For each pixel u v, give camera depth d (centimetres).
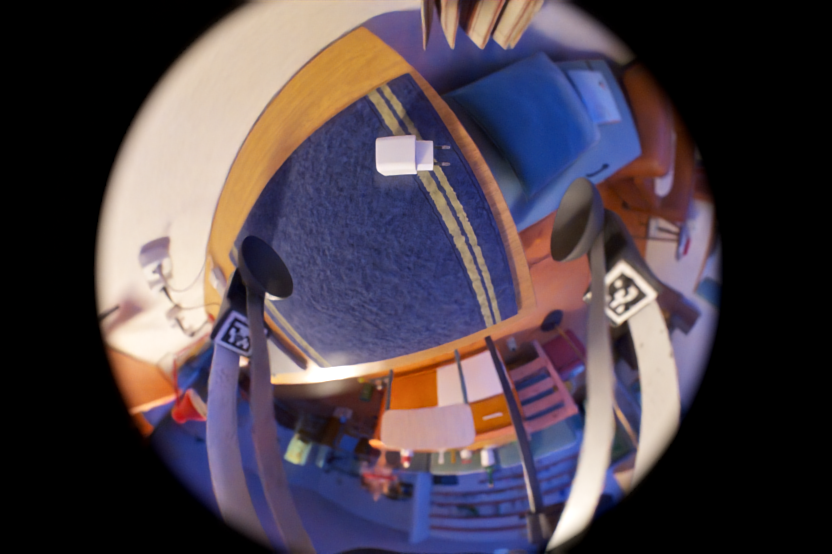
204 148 9.7
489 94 20.2
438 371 129.5
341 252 21.6
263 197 18.7
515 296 22.7
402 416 49.9
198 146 8.4
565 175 31.4
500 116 22.4
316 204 18.9
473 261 20.5
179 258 18.1
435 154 15.5
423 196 17.8
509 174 35.0
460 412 43.3
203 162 11.4
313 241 21.3
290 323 30.1
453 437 36.5
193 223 17.8
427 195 17.7
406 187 17.5
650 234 43.8
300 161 16.4
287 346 35.9
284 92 11.5
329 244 21.3
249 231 21.4
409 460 65.2
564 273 93.1
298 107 13.0
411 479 228.9
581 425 130.8
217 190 19.1
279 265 8.2
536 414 73.4
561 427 51.1
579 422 139.2
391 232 19.9
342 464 321.3
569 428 46.3
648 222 42.1
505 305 23.0
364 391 163.9
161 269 11.0
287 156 16.3
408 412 50.6
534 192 30.7
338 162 16.5
